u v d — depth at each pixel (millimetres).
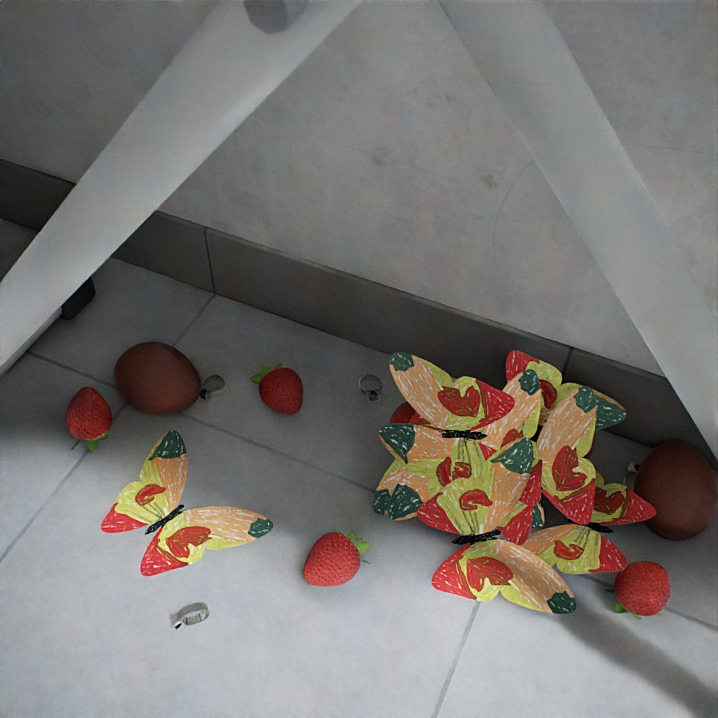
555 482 622
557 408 629
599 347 643
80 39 650
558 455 624
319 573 577
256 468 671
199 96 218
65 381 727
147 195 259
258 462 675
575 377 668
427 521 623
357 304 719
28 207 830
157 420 701
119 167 254
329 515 644
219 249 747
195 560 617
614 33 471
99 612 591
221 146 665
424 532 635
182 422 700
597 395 629
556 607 583
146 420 701
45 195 803
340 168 628
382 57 546
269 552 623
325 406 712
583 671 568
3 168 802
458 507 622
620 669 569
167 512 643
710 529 640
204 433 693
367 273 696
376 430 697
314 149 626
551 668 569
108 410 668
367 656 573
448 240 632
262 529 634
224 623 587
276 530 635
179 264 789
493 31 237
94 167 268
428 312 688
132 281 808
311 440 689
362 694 556
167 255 787
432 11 509
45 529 633
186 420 701
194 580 608
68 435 690
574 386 638
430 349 720
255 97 218
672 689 561
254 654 573
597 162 255
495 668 569
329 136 611
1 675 562
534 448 628
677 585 609
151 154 242
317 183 649
